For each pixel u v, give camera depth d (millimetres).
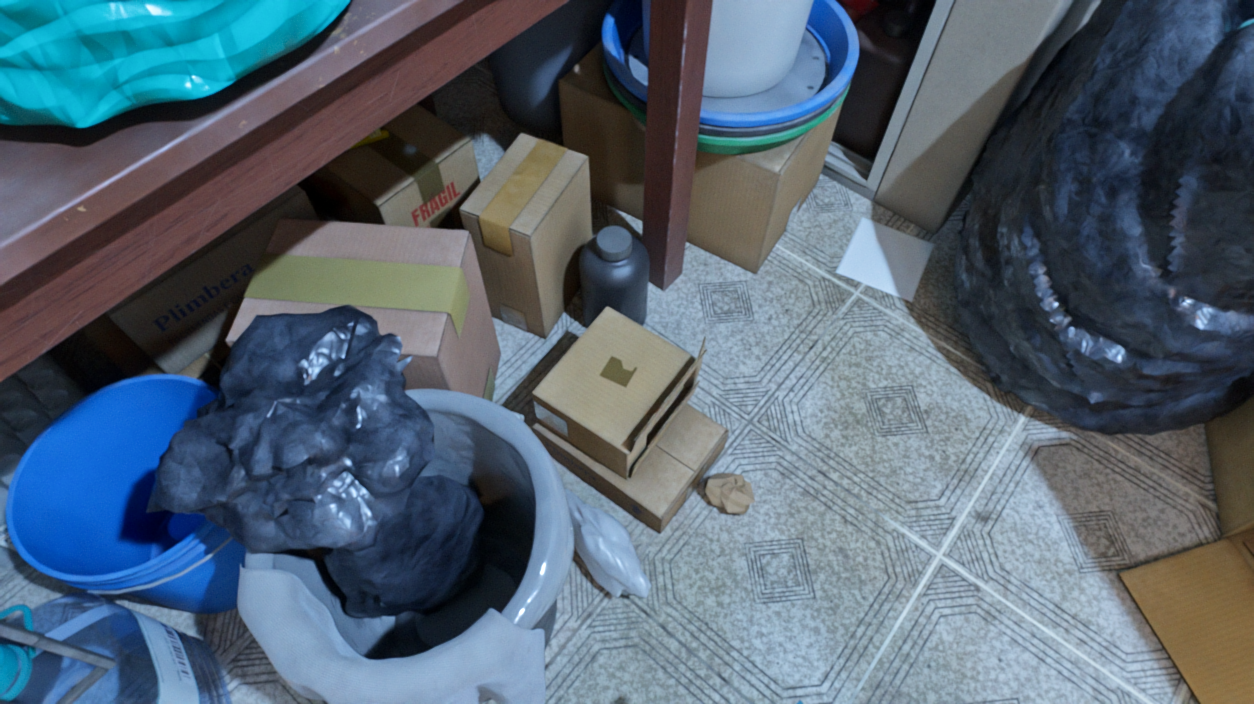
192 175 496
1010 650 1001
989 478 1132
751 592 1037
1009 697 970
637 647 996
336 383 717
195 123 440
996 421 1184
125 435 962
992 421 1184
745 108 1136
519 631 683
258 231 1081
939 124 1227
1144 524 1097
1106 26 987
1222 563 1059
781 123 1079
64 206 405
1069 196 930
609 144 1285
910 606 1031
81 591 1024
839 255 1361
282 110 476
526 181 1084
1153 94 837
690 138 1047
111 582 793
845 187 1453
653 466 1065
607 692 966
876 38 1270
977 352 1253
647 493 1043
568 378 1034
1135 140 858
